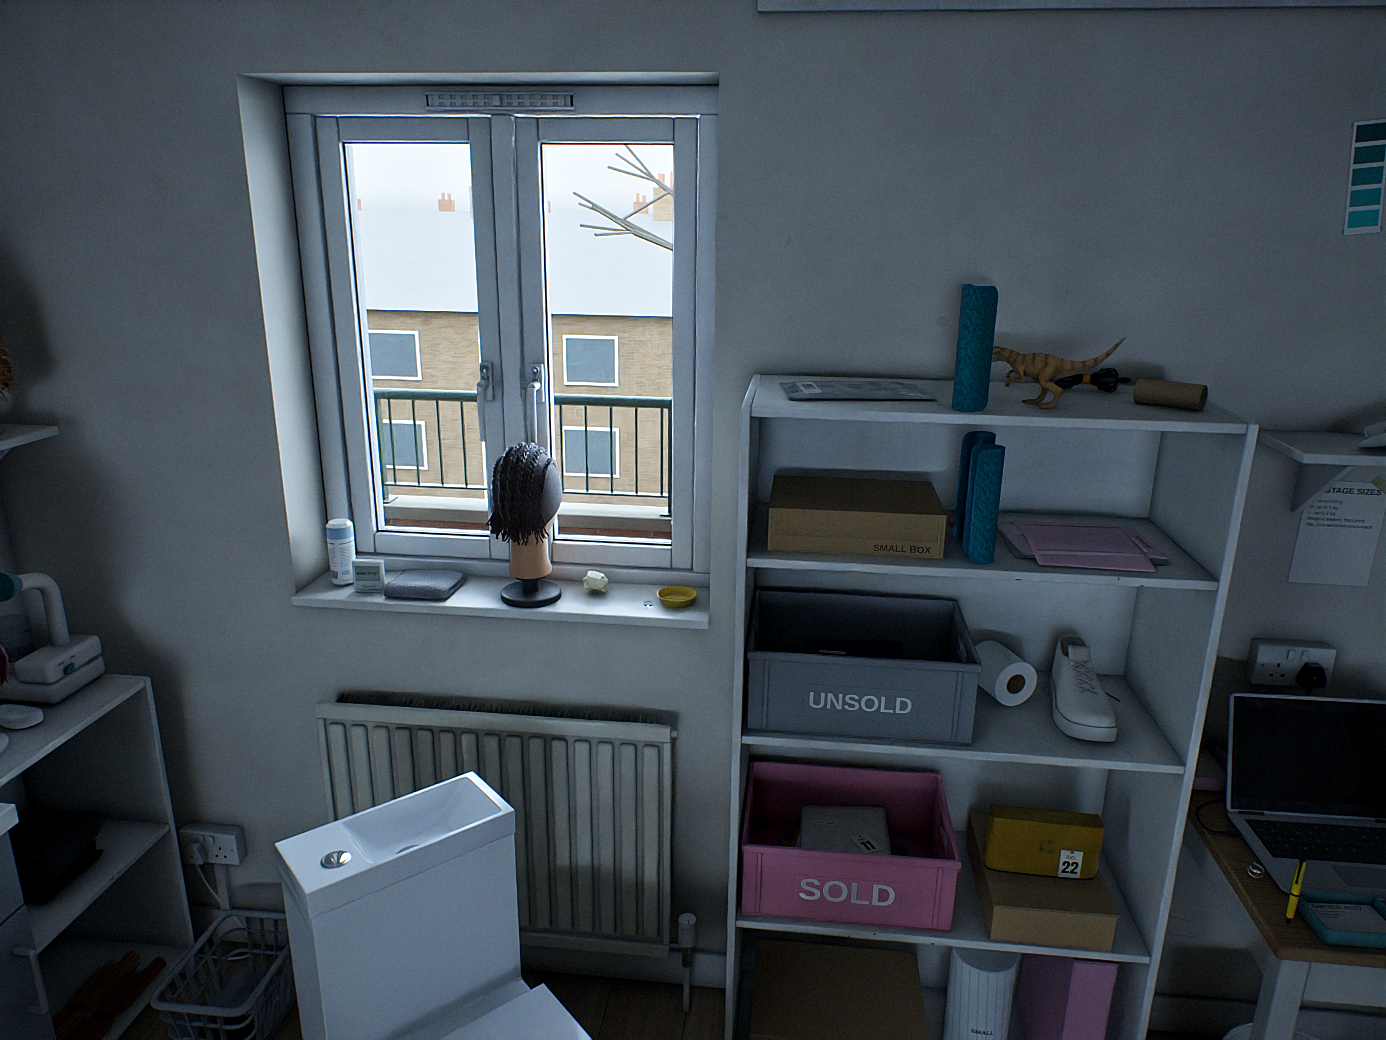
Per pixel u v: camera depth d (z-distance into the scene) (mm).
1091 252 1797
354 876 1575
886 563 1636
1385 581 1910
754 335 1911
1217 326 1809
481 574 2315
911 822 2117
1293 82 1681
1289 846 1701
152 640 2272
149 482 2154
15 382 2120
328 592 2197
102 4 1868
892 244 1832
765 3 1724
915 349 1883
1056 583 1966
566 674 2175
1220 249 1771
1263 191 1735
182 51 1877
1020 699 1874
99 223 1995
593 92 1974
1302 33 1658
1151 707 1843
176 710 2322
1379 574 1908
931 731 1726
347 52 1843
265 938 2476
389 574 2312
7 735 1913
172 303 2027
